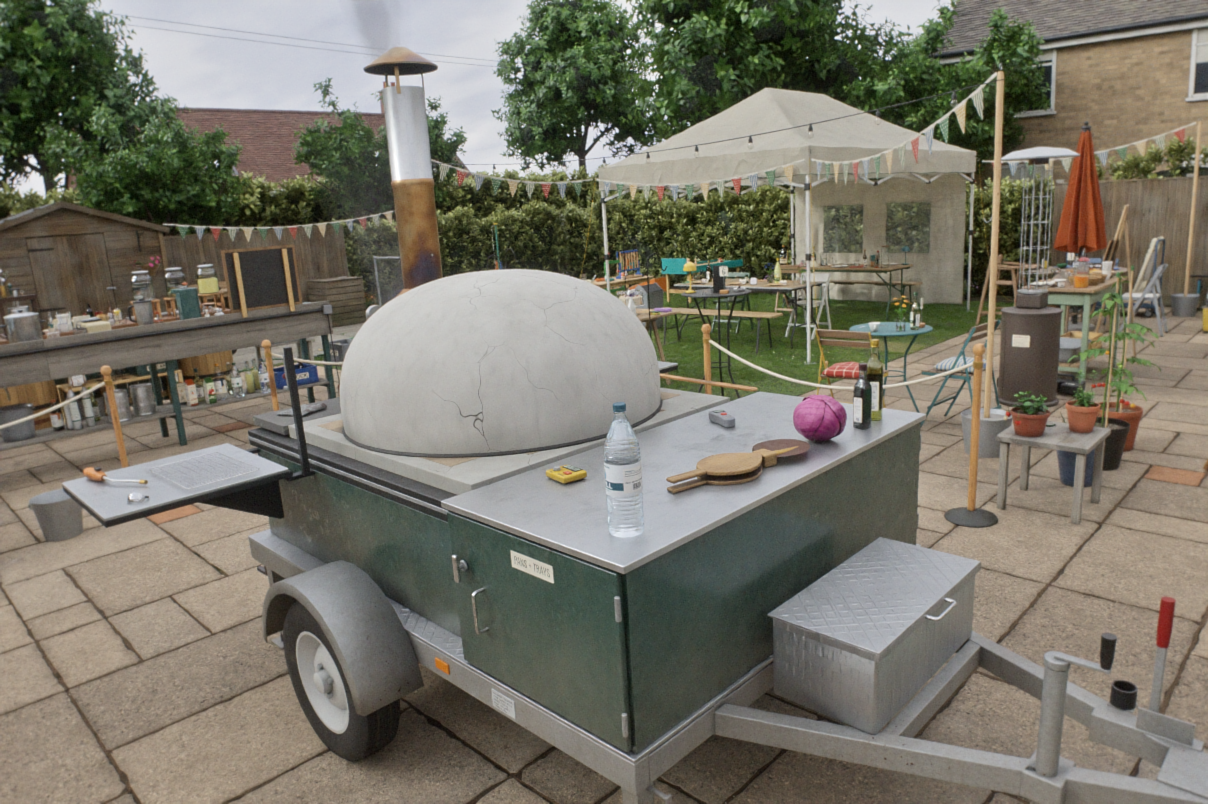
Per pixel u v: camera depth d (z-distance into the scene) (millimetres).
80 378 7895
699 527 1977
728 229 16550
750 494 2177
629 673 1880
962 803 2368
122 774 2718
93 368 6388
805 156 8358
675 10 17752
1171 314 10694
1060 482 4892
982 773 1862
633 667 1873
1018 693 2872
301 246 14751
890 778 2496
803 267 12234
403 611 2706
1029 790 1816
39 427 7612
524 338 2701
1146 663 2987
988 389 5419
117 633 3717
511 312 2759
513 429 2662
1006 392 6681
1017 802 2354
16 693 3237
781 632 2117
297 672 2837
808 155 8333
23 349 6028
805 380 8056
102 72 19176
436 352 2684
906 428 2749
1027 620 3357
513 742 2791
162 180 15205
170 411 6990
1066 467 4793
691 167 9400
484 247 17895
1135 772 2437
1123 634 3195
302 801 2548
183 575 4318
